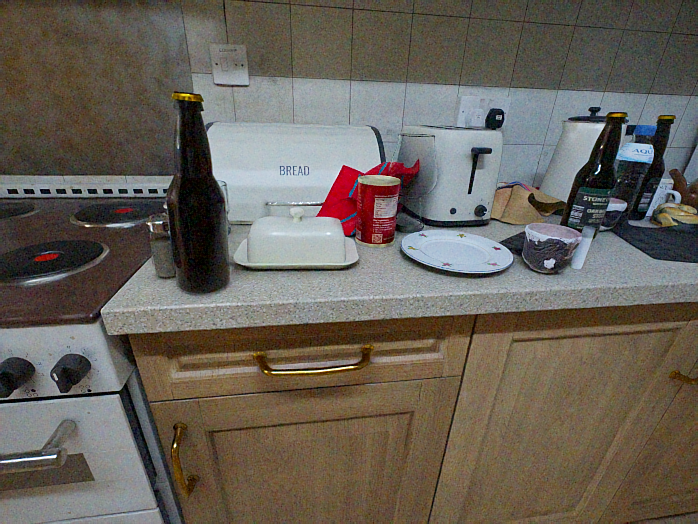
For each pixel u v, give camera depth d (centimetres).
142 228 65.7
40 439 44.9
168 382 48.2
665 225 74.1
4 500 48.8
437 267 48.5
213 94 83.2
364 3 79.6
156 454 55.1
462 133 62.8
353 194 65.4
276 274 48.0
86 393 44.9
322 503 66.1
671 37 92.8
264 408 53.0
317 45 81.9
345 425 58.1
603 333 56.9
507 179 103.9
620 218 71.6
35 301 40.8
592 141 74.3
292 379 51.3
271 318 42.2
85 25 73.8
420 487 68.3
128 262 51.5
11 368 38.5
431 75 88.3
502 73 90.6
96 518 53.3
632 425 69.5
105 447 47.2
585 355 58.5
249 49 80.3
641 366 61.9
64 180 86.6
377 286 45.6
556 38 88.8
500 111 89.0
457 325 51.3
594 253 59.1
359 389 54.2
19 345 39.3
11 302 40.4
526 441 66.9
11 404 42.2
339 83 86.1
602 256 58.0
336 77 85.4
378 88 87.8
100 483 50.0
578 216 63.5
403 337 51.5
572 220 64.5
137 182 89.3
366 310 43.7
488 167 65.6
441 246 58.0
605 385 62.8
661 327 58.0
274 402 52.7
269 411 53.4
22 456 39.1
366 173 65.8
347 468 62.5
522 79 92.0
